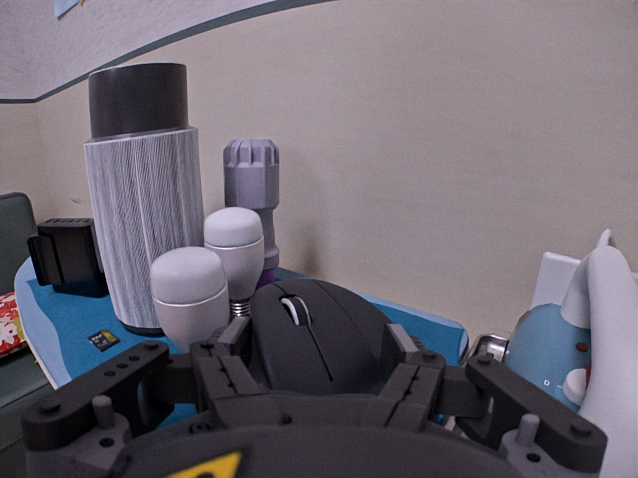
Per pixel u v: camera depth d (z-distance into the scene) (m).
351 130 0.402
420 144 0.362
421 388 0.084
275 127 0.463
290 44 0.409
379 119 0.379
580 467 0.060
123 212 0.270
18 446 0.706
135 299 0.300
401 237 0.409
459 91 0.320
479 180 0.338
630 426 0.091
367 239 0.436
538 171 0.300
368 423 0.064
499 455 0.062
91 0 0.658
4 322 0.779
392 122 0.372
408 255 0.411
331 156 0.429
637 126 0.234
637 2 0.214
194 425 0.070
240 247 0.300
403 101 0.357
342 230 0.453
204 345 0.114
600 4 0.224
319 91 0.409
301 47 0.402
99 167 0.258
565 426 0.067
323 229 0.469
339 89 0.394
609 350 0.110
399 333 0.145
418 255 0.403
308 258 0.500
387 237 0.420
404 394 0.081
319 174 0.447
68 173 1.015
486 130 0.318
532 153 0.298
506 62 0.283
